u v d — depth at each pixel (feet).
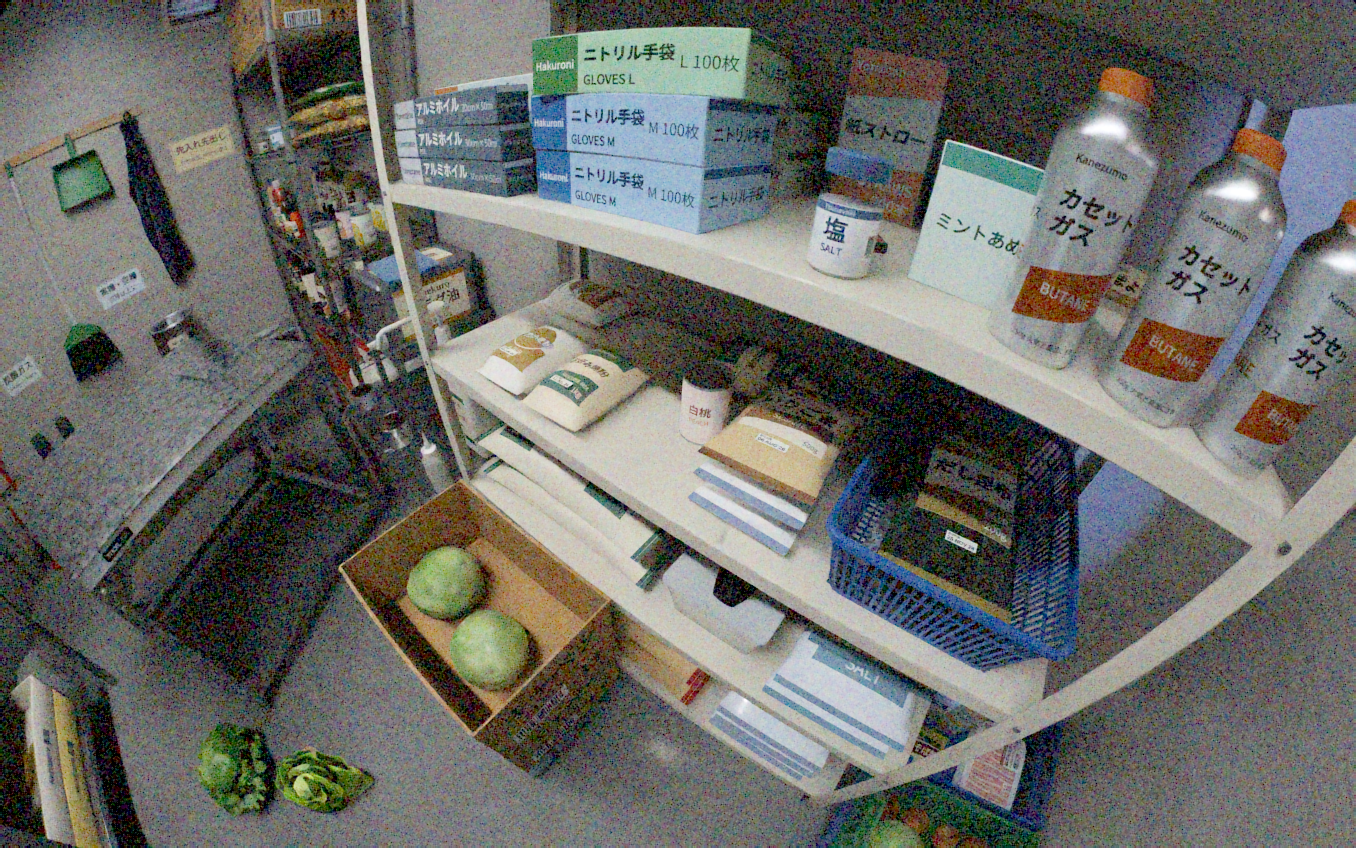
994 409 2.088
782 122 1.583
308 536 4.822
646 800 3.205
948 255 1.030
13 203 1.810
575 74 1.144
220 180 4.402
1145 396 0.686
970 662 1.423
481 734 2.154
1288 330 0.440
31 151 1.748
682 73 1.027
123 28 2.010
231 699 3.086
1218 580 0.639
